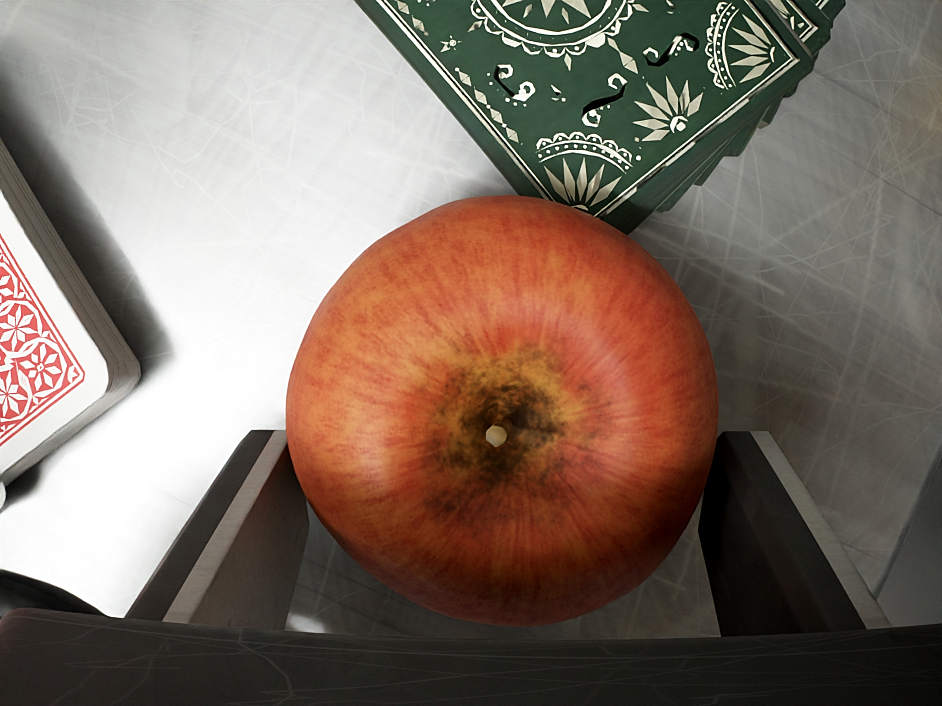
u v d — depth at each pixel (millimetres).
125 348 152
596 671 61
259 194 154
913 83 148
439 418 102
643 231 152
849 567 86
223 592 95
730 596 108
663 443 99
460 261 101
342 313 106
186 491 157
